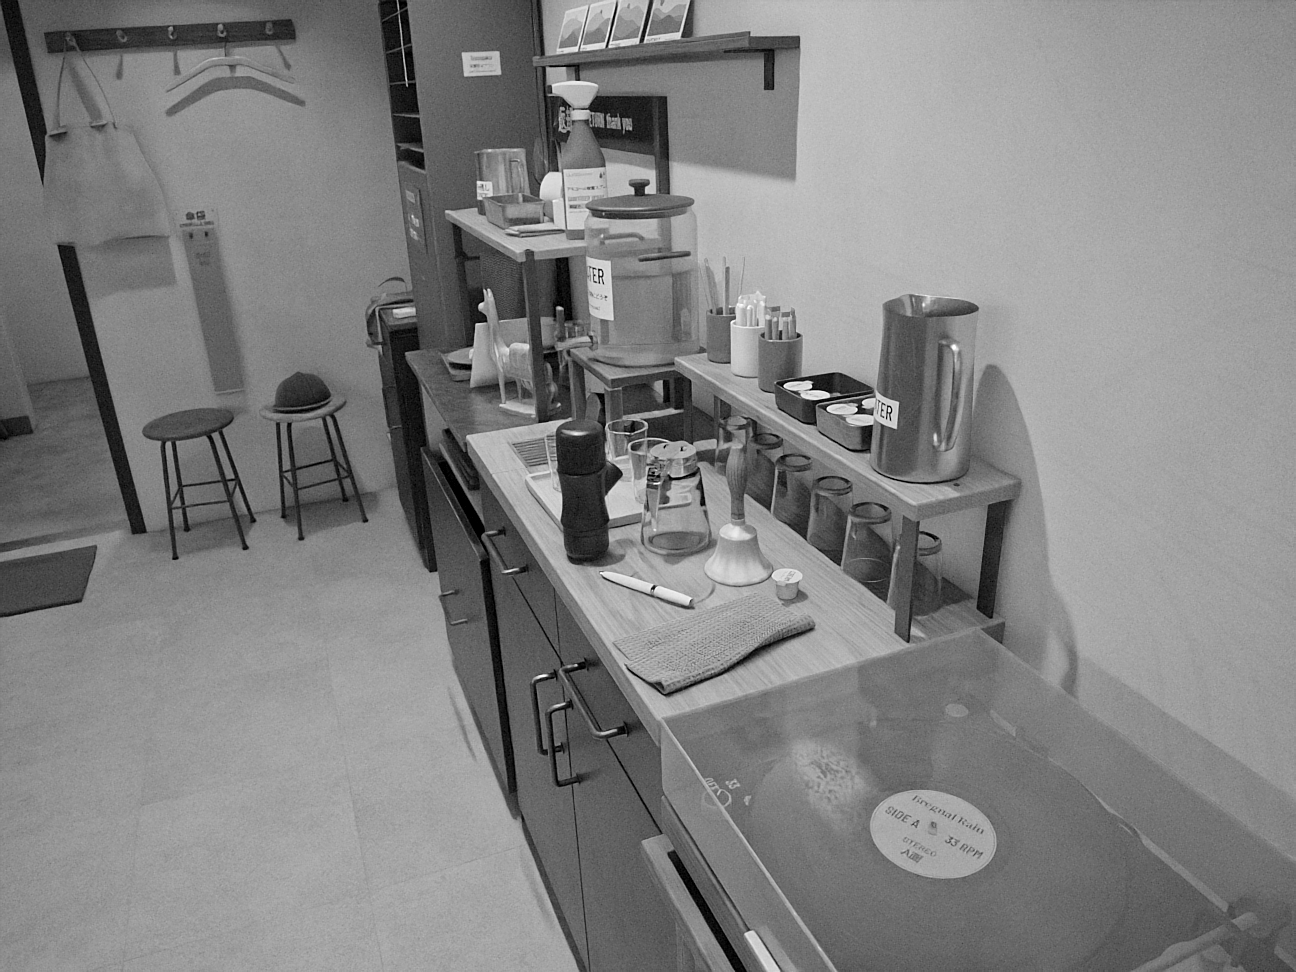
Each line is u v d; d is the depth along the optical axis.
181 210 3.127
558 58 1.864
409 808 2.082
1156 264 0.771
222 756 2.262
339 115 3.211
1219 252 0.715
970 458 1.024
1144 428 0.814
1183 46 0.708
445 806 2.085
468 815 2.057
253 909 1.826
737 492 1.109
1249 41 0.658
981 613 1.045
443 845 1.976
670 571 1.162
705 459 1.491
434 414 2.309
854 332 1.209
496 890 1.860
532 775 1.725
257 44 3.042
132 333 3.203
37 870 1.925
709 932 0.788
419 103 2.113
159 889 1.876
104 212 2.985
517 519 1.343
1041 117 0.856
